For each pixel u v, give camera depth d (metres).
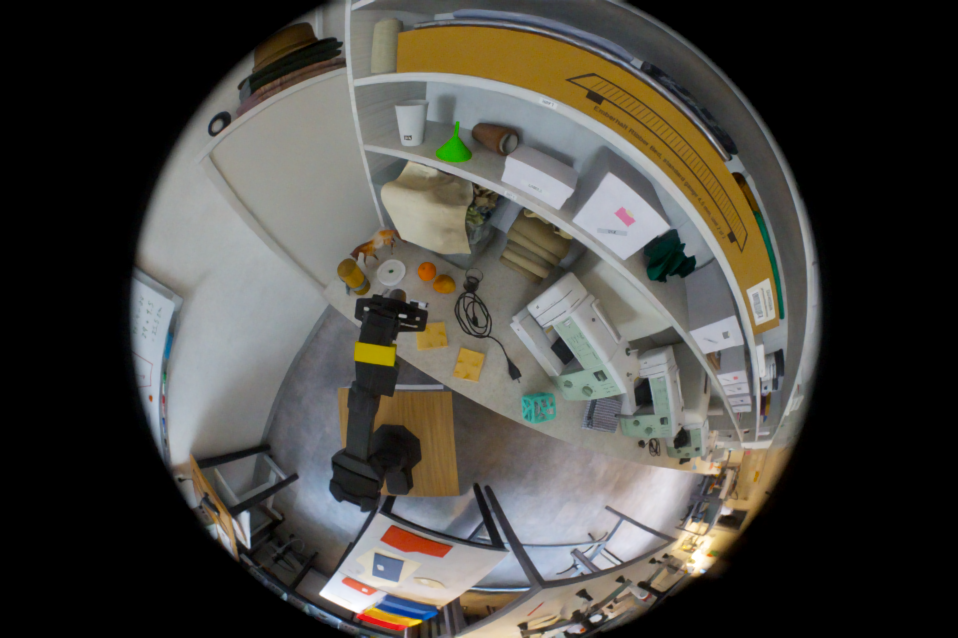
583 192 0.382
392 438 0.554
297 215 0.355
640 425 0.539
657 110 0.085
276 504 0.516
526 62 0.119
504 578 0.642
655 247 0.351
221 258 0.303
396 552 0.323
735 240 0.120
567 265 0.823
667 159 0.140
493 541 0.475
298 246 0.418
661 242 0.330
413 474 0.560
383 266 0.663
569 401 0.658
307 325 1.092
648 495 1.090
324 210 0.440
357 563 0.232
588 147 0.362
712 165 0.080
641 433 0.527
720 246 0.159
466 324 0.689
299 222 0.375
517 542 0.467
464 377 0.610
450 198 0.526
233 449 0.383
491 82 0.166
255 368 0.677
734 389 0.294
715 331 0.281
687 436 0.544
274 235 0.313
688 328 0.369
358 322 0.622
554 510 1.035
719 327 0.263
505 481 1.109
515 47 0.095
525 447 1.224
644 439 0.641
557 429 0.615
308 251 0.468
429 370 0.617
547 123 0.358
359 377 0.233
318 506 0.705
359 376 0.233
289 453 0.826
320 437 0.969
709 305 0.307
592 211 0.323
